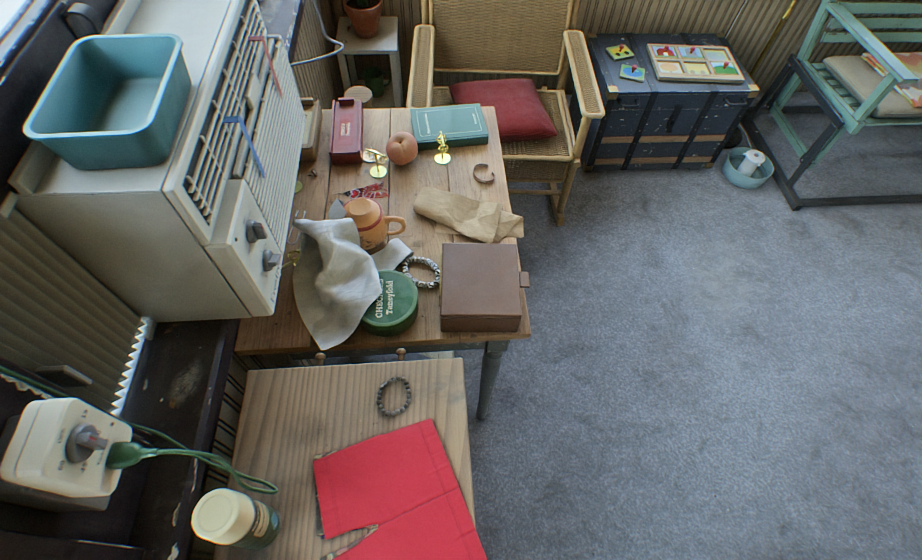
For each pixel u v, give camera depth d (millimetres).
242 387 987
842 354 1812
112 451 456
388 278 991
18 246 528
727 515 1484
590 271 1968
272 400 792
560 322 1832
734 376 1742
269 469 733
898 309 1936
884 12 2057
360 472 731
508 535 1427
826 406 1695
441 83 2475
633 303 1893
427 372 832
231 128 689
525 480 1514
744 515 1487
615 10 2230
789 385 1732
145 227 580
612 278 1954
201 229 599
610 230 2092
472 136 1270
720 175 2314
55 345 572
